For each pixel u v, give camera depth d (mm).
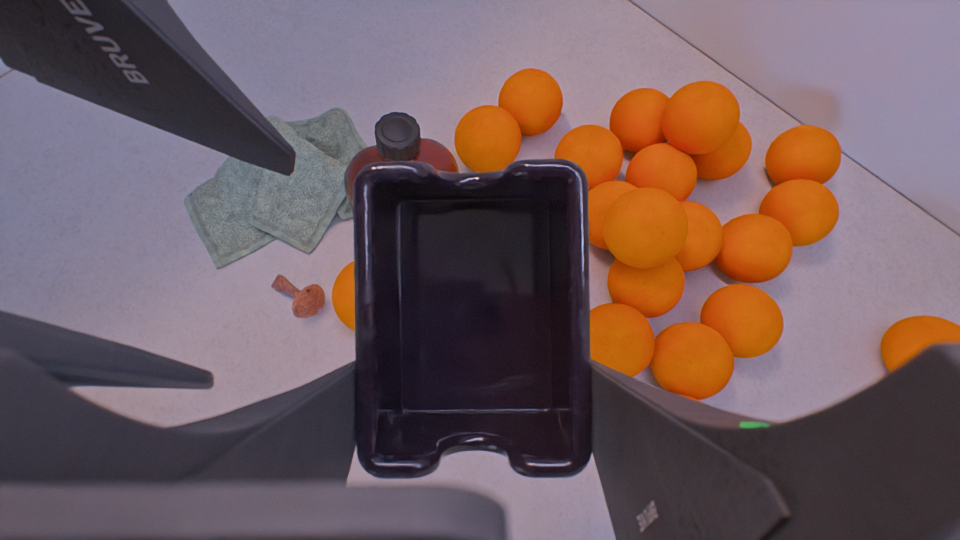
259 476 80
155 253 506
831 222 515
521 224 181
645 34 668
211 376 117
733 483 67
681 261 501
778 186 543
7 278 484
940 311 562
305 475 100
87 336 92
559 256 159
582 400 131
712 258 503
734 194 592
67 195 519
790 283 557
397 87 603
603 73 639
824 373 524
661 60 655
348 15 635
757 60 622
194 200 514
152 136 551
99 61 121
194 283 499
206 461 67
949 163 553
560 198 155
